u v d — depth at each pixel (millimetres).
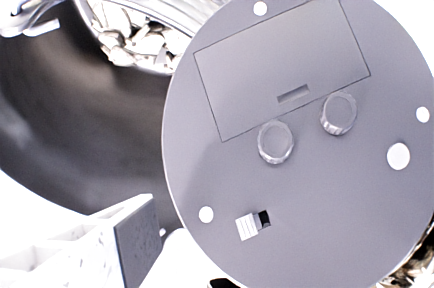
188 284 1142
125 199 494
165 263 1106
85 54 504
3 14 196
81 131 487
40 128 436
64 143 466
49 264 66
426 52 491
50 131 449
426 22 452
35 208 687
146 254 105
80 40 496
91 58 513
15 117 397
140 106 542
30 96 418
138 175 507
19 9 193
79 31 493
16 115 399
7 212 624
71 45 480
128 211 98
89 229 91
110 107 522
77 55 491
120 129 521
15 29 188
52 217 725
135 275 97
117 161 506
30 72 412
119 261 91
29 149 422
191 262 1176
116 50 479
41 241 80
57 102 460
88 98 502
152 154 519
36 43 413
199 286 1122
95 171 488
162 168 510
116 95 532
